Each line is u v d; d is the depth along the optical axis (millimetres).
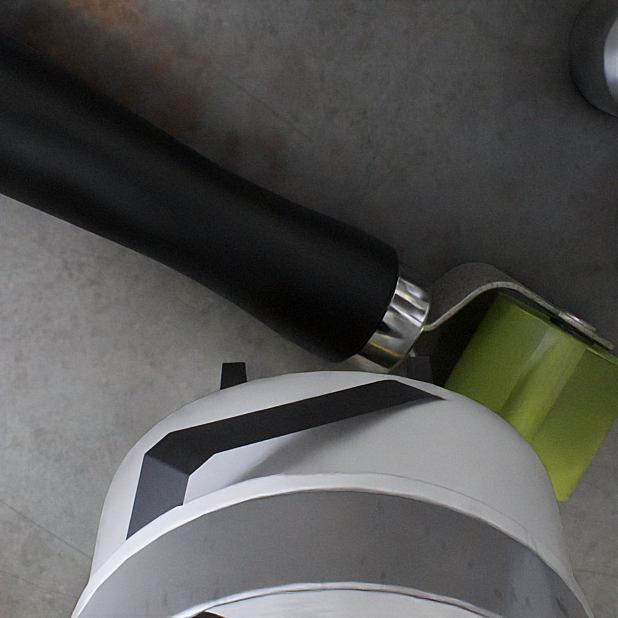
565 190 355
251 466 231
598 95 338
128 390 346
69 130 300
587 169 355
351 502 199
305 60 335
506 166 351
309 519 196
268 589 185
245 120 336
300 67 335
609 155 356
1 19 320
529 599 195
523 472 243
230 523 199
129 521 234
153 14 326
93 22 324
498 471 237
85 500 350
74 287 337
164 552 200
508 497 233
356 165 344
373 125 342
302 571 187
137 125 309
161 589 194
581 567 382
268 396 247
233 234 313
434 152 347
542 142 351
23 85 298
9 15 320
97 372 343
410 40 339
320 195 344
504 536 204
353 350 324
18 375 340
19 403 341
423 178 348
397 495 202
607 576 384
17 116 297
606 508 379
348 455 230
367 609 181
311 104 338
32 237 333
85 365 342
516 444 250
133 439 349
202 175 313
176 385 348
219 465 234
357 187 345
